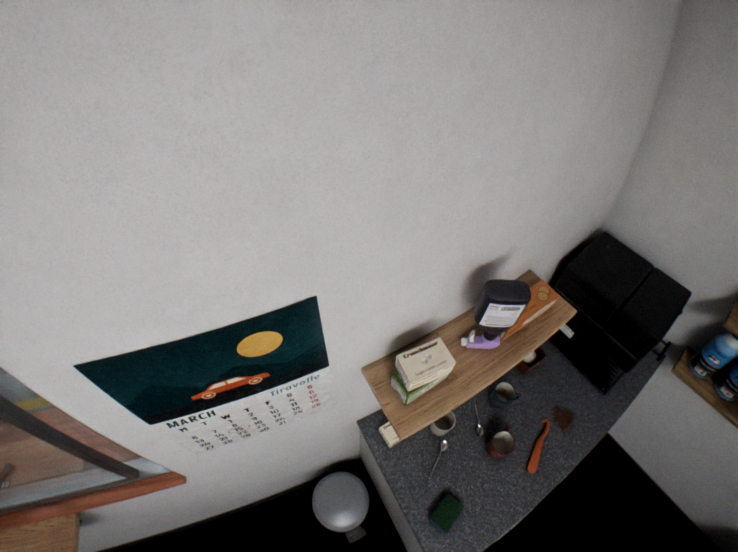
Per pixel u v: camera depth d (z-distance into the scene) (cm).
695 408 79.0
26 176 26.6
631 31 64.3
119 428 48.3
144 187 32.7
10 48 22.2
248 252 42.0
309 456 98.2
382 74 39.3
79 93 26.5
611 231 116.6
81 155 28.6
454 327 79.3
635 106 83.1
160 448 57.2
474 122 49.8
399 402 63.2
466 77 45.3
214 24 29.5
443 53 41.8
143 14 26.5
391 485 73.8
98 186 30.4
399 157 45.9
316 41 34.3
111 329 38.0
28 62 23.4
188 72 30.2
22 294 30.5
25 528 51.5
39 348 34.2
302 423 77.3
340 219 46.2
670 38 80.1
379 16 36.1
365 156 43.3
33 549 47.7
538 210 75.3
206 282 41.3
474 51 44.0
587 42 56.4
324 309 54.2
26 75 23.7
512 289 60.9
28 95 24.3
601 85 65.9
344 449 110.8
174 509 83.1
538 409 87.2
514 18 44.9
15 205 27.0
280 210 41.3
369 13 35.4
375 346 69.4
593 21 54.8
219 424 60.3
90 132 28.2
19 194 26.8
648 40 71.3
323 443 95.0
